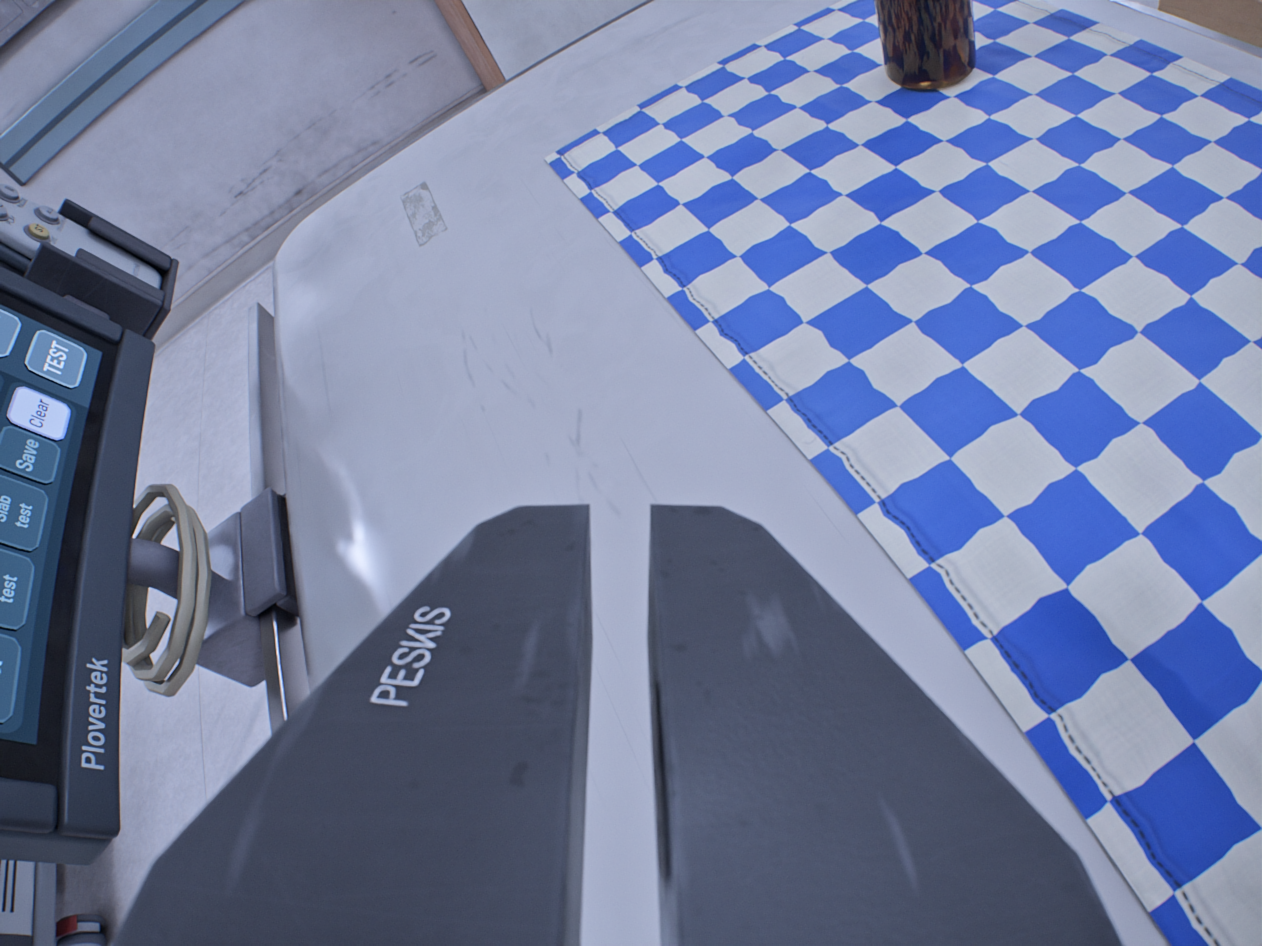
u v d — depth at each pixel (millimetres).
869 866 51
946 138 275
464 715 64
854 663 71
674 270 291
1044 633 169
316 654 256
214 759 1304
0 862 1039
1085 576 171
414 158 455
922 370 222
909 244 252
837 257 261
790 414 232
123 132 1871
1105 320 206
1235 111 227
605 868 180
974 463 199
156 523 333
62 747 196
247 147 2086
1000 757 159
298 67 1982
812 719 65
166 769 1340
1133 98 250
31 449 257
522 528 93
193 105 1918
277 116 2060
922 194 263
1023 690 164
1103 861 138
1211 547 161
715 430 241
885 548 197
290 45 1924
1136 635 159
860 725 64
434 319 339
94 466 282
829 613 79
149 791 1326
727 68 367
